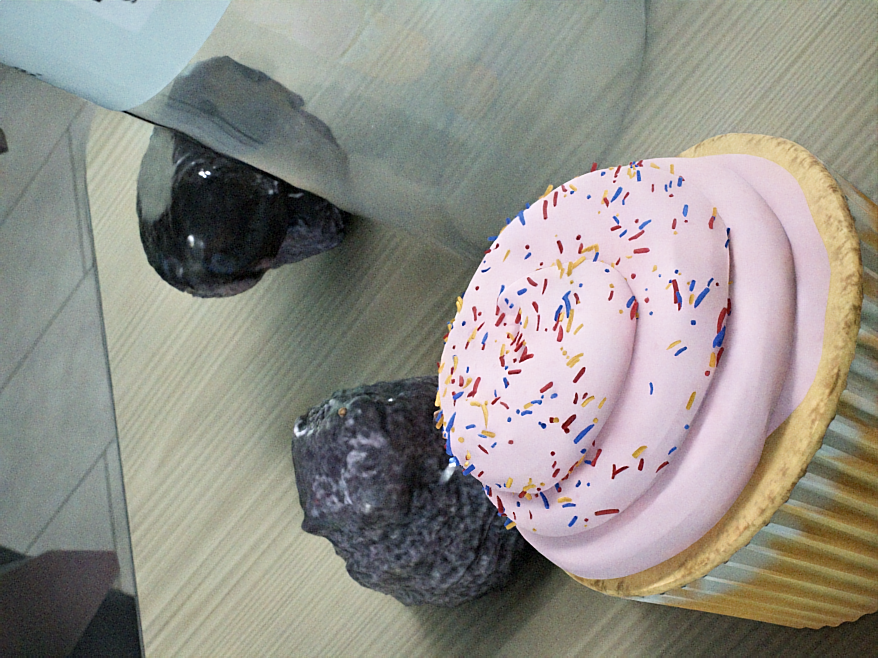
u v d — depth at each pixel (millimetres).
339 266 427
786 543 259
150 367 484
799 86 326
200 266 404
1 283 2806
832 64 322
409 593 333
